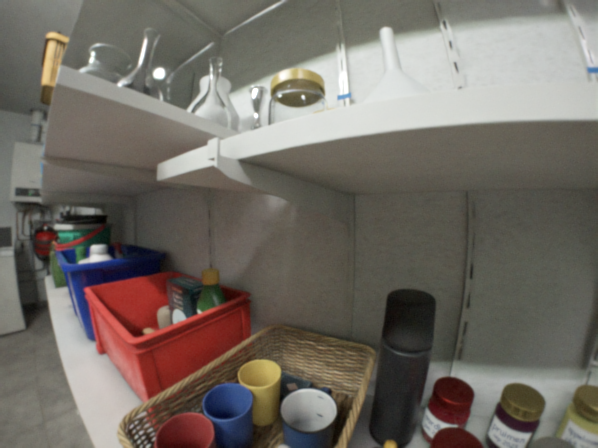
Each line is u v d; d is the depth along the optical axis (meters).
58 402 0.744
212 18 0.493
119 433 0.151
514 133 0.073
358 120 0.097
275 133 0.121
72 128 0.181
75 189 0.576
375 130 0.093
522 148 0.089
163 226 0.747
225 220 0.567
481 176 0.173
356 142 0.106
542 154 0.092
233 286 0.558
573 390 0.186
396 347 0.243
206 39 0.575
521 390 0.198
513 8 0.222
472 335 0.289
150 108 0.183
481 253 0.288
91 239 0.787
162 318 0.558
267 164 0.153
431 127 0.081
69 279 0.460
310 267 0.443
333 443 0.256
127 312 0.519
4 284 1.163
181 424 0.211
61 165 0.270
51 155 0.246
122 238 1.010
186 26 0.507
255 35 0.516
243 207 0.533
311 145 0.112
